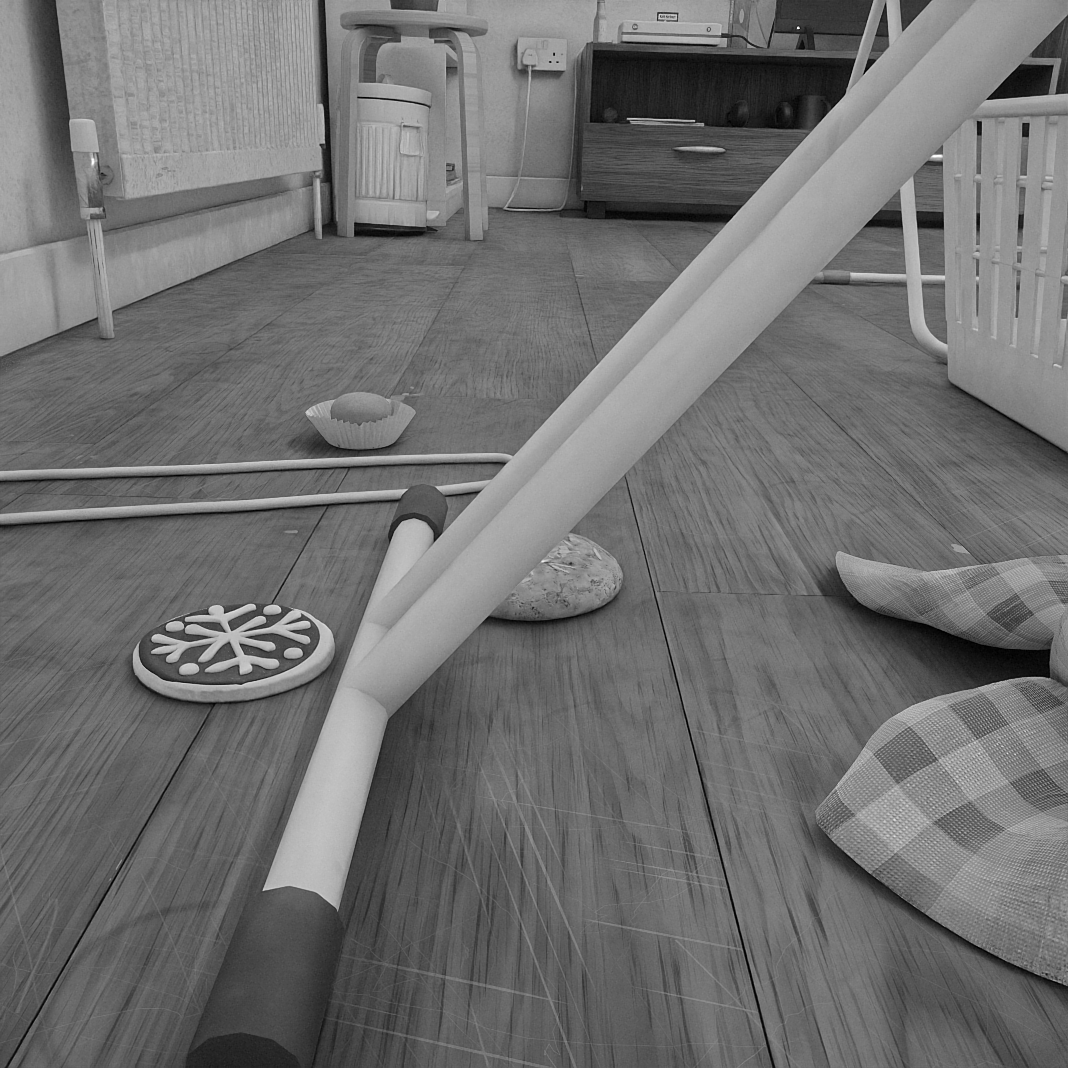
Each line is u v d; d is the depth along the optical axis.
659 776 0.387
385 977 0.291
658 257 2.097
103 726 0.407
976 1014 0.285
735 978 0.295
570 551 0.536
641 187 2.968
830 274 1.768
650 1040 0.274
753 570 0.577
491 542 0.370
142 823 0.352
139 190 1.163
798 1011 0.284
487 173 3.332
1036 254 0.829
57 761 0.384
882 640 0.500
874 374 1.084
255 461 0.736
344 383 0.971
